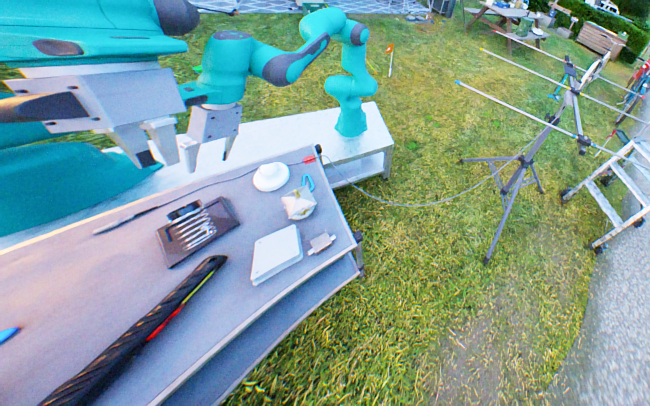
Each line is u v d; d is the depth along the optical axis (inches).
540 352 32.25
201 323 15.76
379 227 42.84
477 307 35.67
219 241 18.94
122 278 16.75
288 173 26.60
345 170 45.75
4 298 16.20
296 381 24.38
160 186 25.18
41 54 9.53
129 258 17.41
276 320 23.39
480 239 48.29
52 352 14.99
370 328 28.84
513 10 178.82
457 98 95.80
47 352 15.00
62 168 21.20
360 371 25.76
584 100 139.36
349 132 44.02
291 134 39.11
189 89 14.71
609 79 199.50
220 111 16.59
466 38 164.56
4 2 9.47
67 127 10.63
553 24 320.81
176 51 11.43
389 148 47.43
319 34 25.51
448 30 166.03
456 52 137.14
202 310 16.12
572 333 35.61
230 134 17.88
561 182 72.52
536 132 93.66
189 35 65.52
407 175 56.94
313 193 26.55
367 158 51.24
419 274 37.83
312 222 23.54
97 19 10.37
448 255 42.84
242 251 18.88
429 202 52.24
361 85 39.92
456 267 41.20
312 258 20.50
